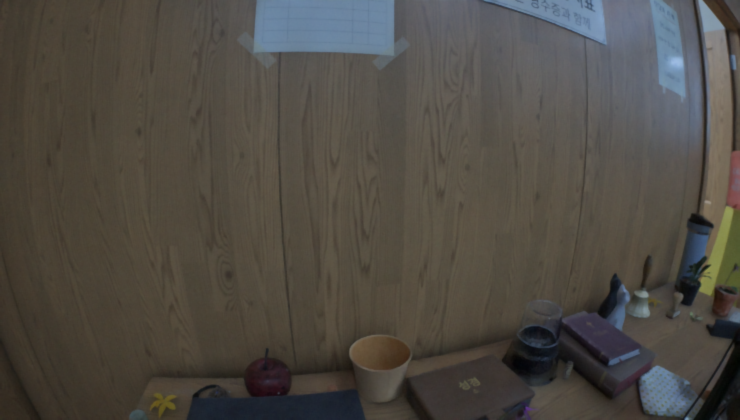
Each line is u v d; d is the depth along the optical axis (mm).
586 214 613
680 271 710
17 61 275
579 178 586
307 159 454
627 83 574
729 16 737
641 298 627
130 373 451
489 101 500
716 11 772
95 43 324
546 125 538
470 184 525
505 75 497
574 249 625
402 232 515
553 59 512
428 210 517
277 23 396
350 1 411
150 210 410
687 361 418
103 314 418
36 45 283
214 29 376
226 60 392
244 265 465
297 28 405
